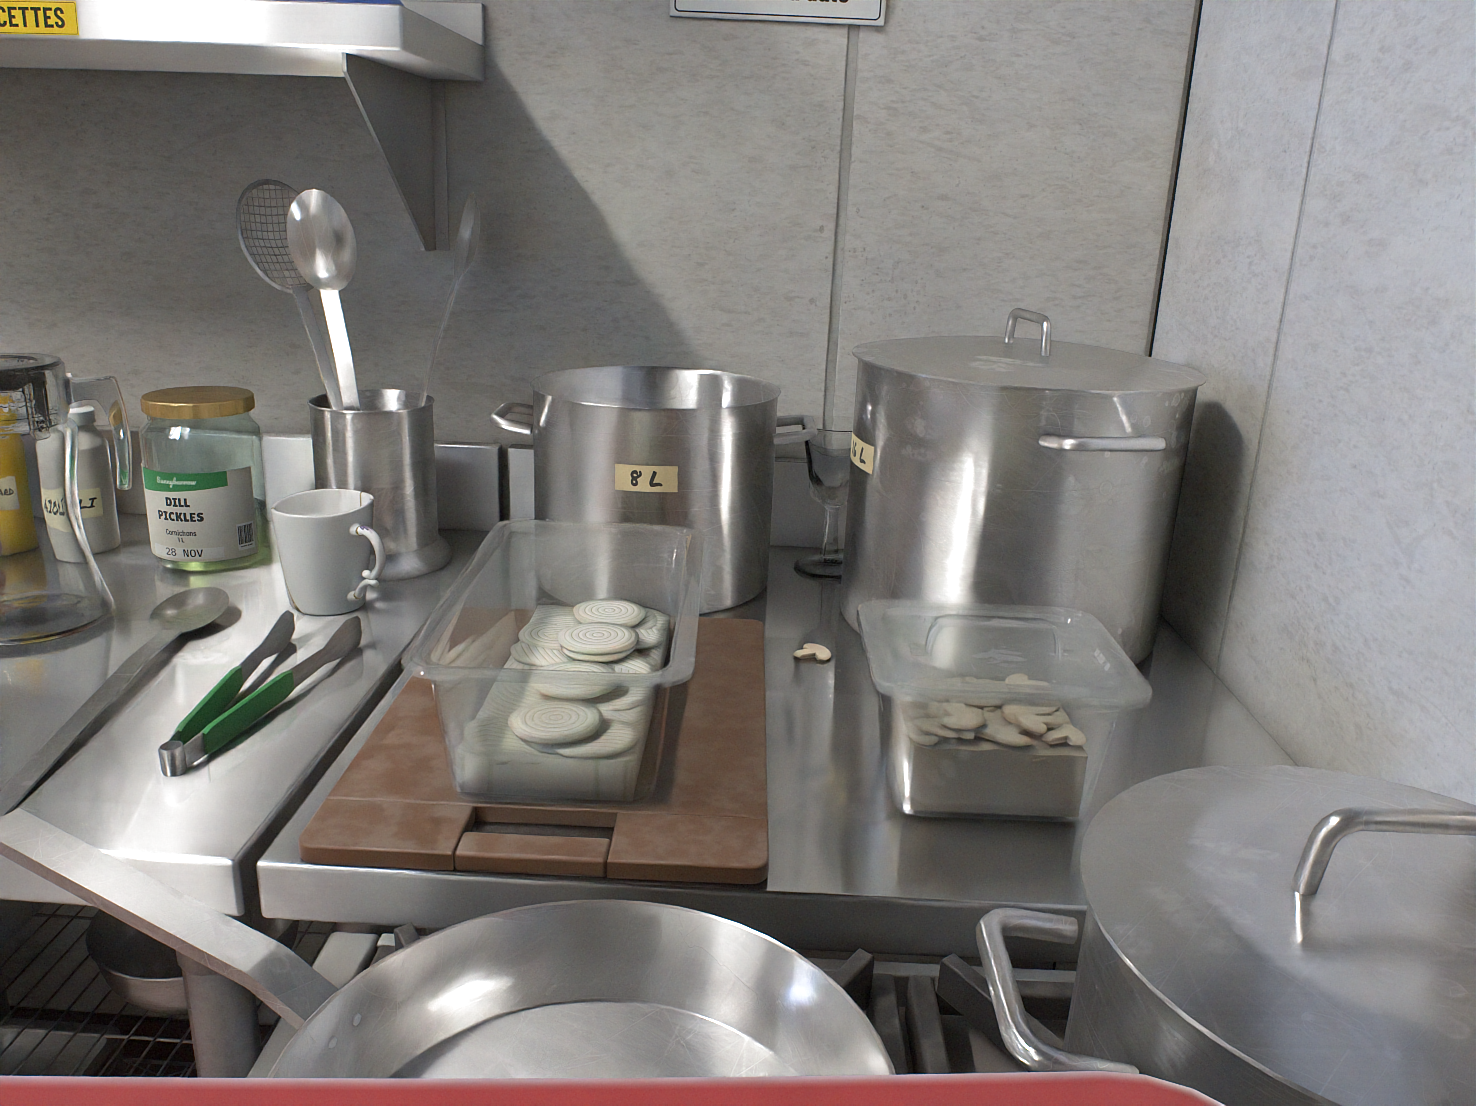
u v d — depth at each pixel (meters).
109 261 1.240
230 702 0.854
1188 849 0.427
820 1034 0.508
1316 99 0.876
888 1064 0.458
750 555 1.093
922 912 0.654
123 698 0.851
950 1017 0.641
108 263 1.241
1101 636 0.952
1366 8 0.804
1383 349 0.766
